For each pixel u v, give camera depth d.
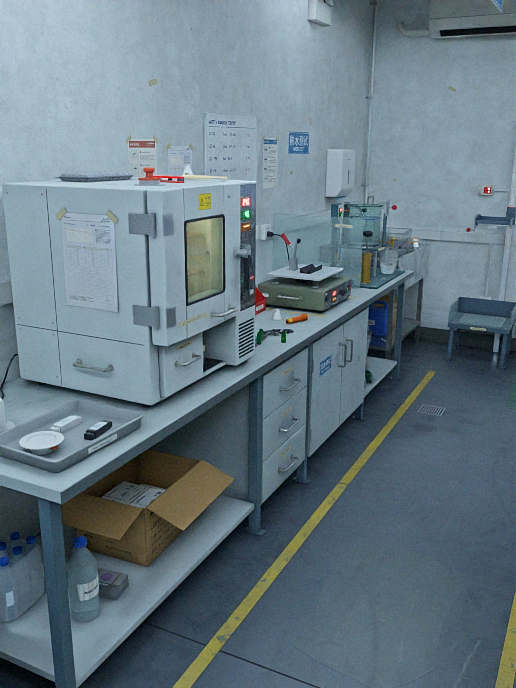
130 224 1.994
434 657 2.227
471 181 5.377
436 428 4.038
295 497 3.232
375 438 3.889
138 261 2.019
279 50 4.026
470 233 5.456
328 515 3.077
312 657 2.222
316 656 2.226
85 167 2.663
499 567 2.708
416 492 3.289
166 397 2.209
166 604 2.472
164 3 2.974
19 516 2.594
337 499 3.217
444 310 5.733
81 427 2.024
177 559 2.488
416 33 5.217
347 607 2.464
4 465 1.790
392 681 2.125
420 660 2.213
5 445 1.896
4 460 1.819
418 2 5.223
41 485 1.688
